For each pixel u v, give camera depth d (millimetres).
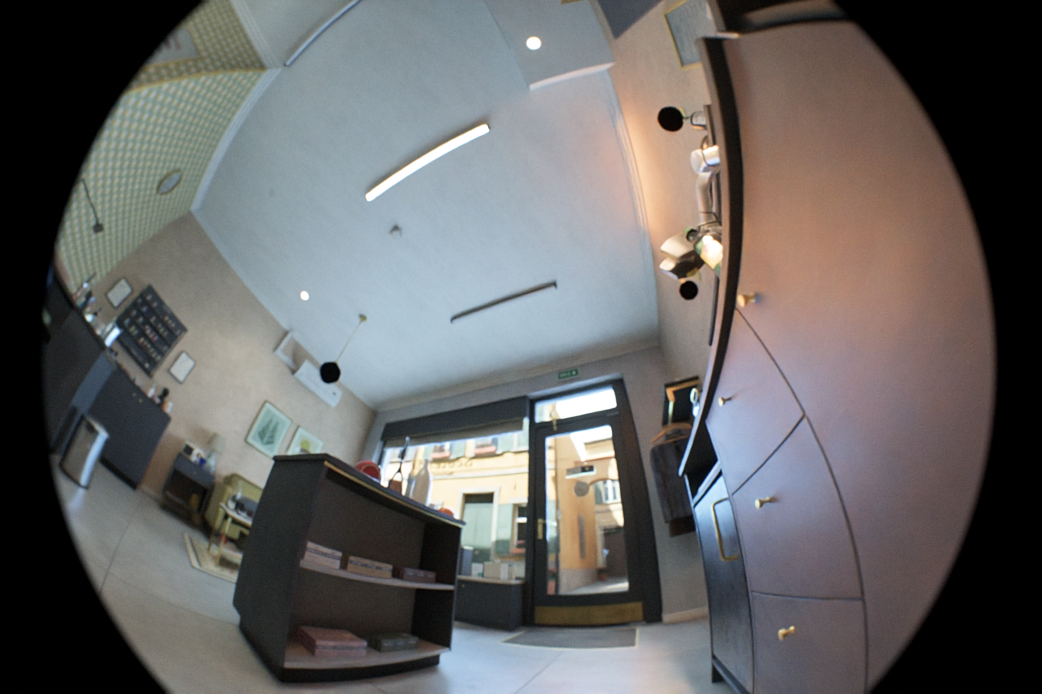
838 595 93
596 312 2890
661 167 1281
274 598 409
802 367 216
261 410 2469
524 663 881
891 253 62
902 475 60
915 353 55
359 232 2220
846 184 81
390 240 2310
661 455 1941
